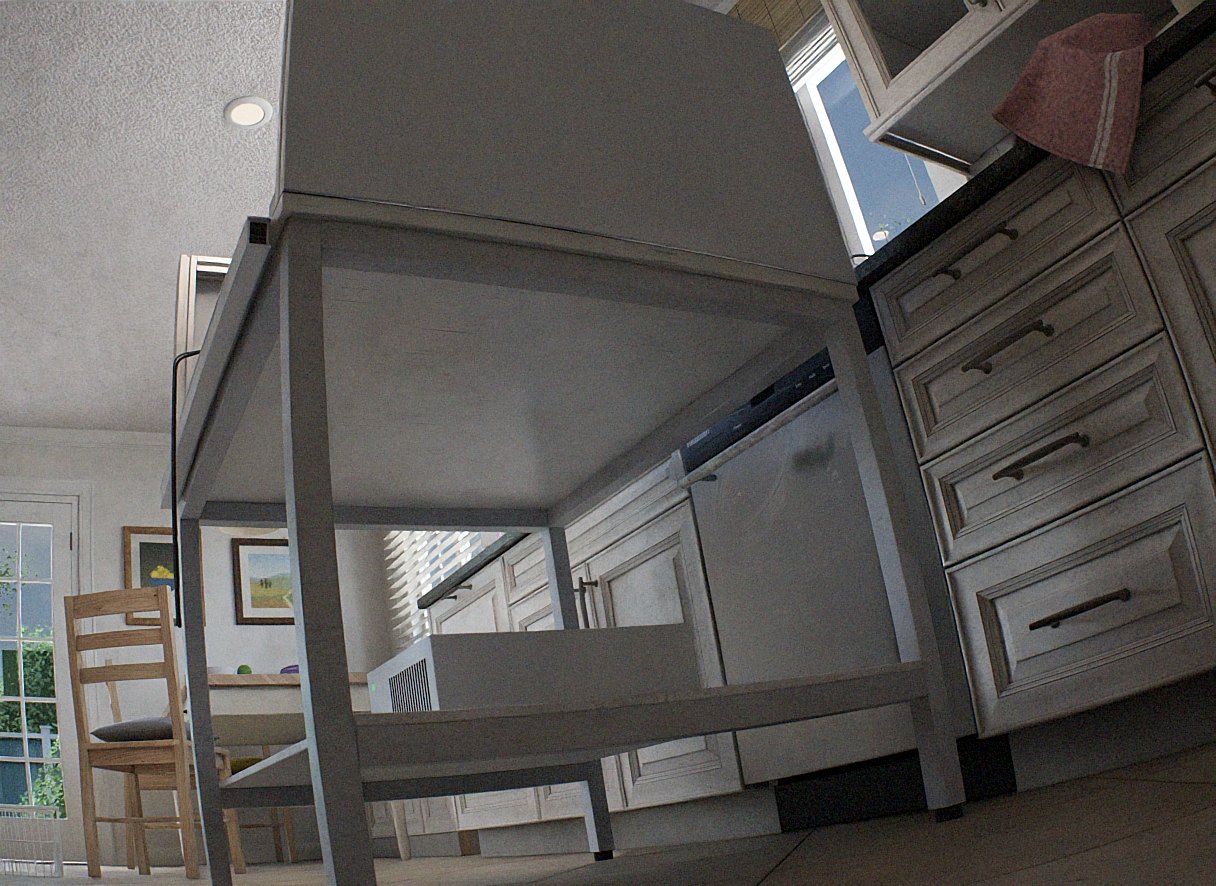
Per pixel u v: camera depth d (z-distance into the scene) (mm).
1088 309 1262
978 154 2150
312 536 969
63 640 4702
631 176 1361
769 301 1424
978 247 1452
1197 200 1093
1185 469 1119
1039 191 1337
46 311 3951
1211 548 1077
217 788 1689
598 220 1297
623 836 2384
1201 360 1100
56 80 2694
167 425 5285
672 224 1363
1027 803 1157
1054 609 1296
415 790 1880
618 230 1308
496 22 1359
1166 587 1133
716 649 1979
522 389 1647
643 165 1383
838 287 1502
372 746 917
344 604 5602
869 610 1623
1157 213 1154
